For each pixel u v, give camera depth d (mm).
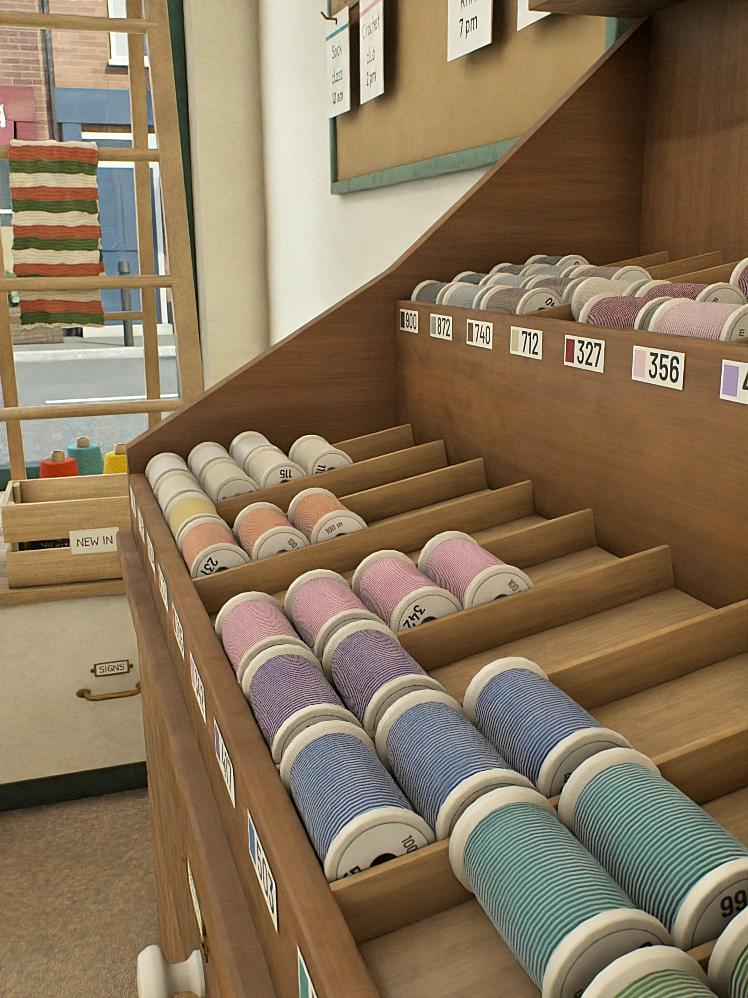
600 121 794
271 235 2257
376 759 302
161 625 570
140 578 660
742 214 704
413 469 668
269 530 514
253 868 307
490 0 1021
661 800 248
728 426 400
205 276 2300
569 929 216
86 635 1741
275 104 2112
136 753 1823
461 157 1160
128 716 1801
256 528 531
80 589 1707
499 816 256
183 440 749
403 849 267
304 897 253
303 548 516
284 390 764
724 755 289
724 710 335
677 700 347
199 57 2184
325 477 650
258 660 373
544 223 800
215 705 364
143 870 1643
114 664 1769
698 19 731
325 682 355
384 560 446
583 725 289
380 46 1345
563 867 232
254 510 561
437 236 774
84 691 1761
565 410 529
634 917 213
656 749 322
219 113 2225
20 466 2190
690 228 763
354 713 350
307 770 298
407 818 266
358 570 449
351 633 380
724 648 364
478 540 533
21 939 1478
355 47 1525
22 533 1668
